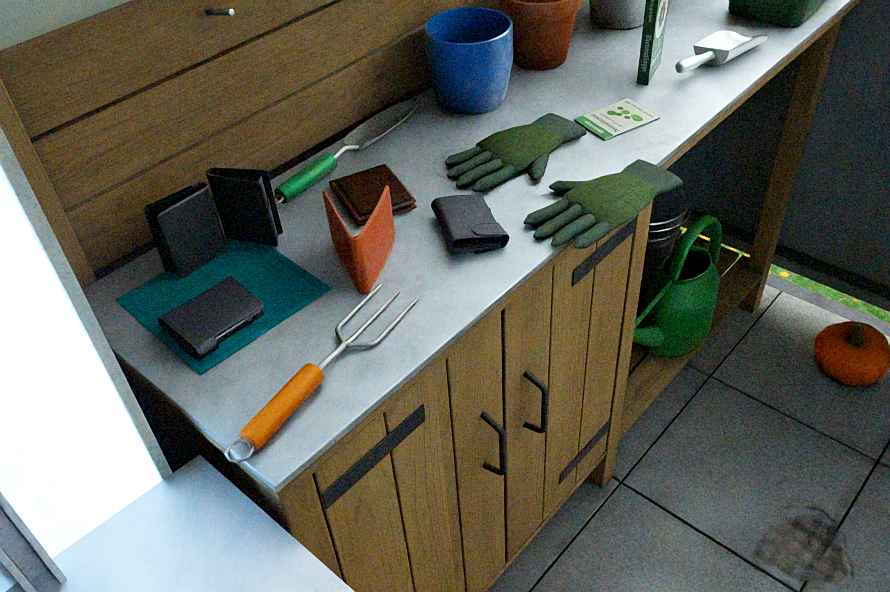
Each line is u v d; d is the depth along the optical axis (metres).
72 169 0.954
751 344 2.030
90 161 0.967
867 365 1.846
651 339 1.741
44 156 0.922
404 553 1.121
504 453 1.136
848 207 1.883
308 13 1.131
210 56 1.031
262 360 0.903
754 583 1.563
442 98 1.277
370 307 0.958
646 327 1.753
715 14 1.503
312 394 0.861
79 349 0.722
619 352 1.447
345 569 1.009
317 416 0.838
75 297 0.697
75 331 0.711
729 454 1.788
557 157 1.175
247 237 1.061
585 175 1.137
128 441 0.814
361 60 1.236
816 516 1.662
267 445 0.813
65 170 0.948
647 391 1.757
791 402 1.886
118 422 0.793
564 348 1.245
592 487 1.744
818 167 1.879
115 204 1.017
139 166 1.020
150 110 0.999
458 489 1.170
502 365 1.116
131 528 0.829
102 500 0.821
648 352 1.855
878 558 1.587
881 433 1.806
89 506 0.811
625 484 1.749
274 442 0.816
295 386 0.836
